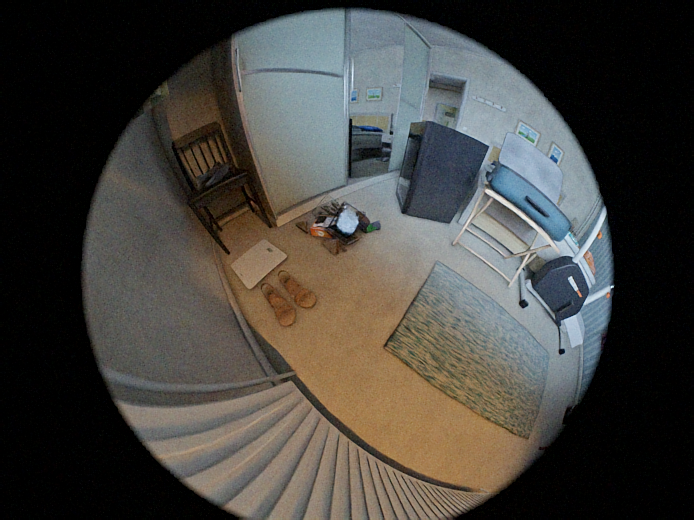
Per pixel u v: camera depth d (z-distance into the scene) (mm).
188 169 537
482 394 350
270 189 774
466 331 536
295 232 938
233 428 77
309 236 911
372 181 1468
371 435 327
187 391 77
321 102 549
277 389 232
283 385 266
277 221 945
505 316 552
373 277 723
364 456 183
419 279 718
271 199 821
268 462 65
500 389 339
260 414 132
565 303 303
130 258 93
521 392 282
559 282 340
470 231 964
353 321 589
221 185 539
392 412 376
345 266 763
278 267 756
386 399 407
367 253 823
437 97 1993
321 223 900
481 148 487
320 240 886
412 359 483
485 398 335
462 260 811
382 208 1146
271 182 748
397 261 790
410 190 888
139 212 131
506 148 417
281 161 700
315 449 136
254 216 1097
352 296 659
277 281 701
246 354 388
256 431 100
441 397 388
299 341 533
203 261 518
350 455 163
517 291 657
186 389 77
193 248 468
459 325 556
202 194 482
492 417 266
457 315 586
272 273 731
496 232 903
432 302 629
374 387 436
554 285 382
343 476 96
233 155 753
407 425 340
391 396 413
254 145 520
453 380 415
